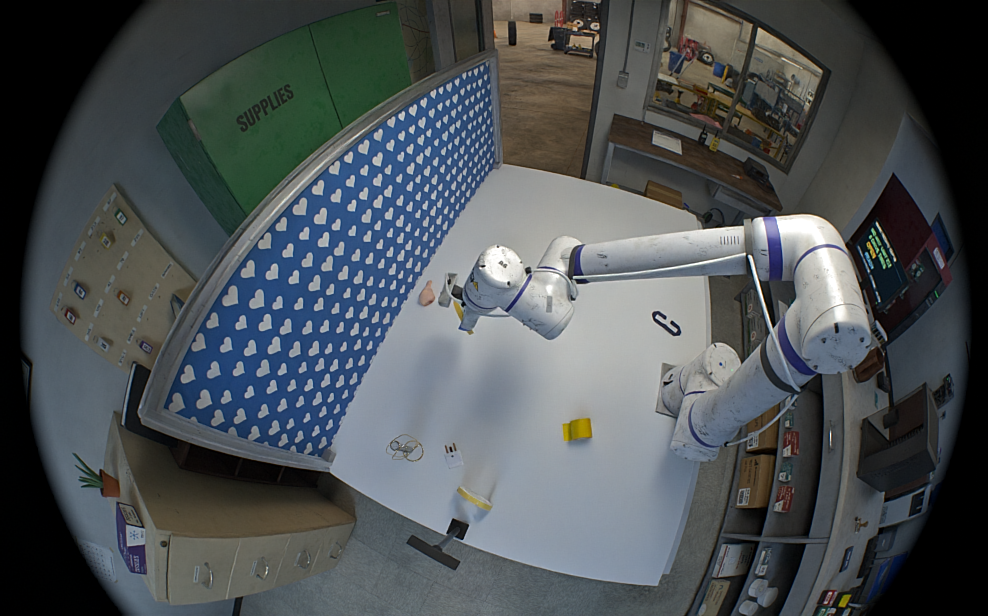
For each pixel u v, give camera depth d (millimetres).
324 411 878
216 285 399
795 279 289
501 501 847
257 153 561
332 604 1048
